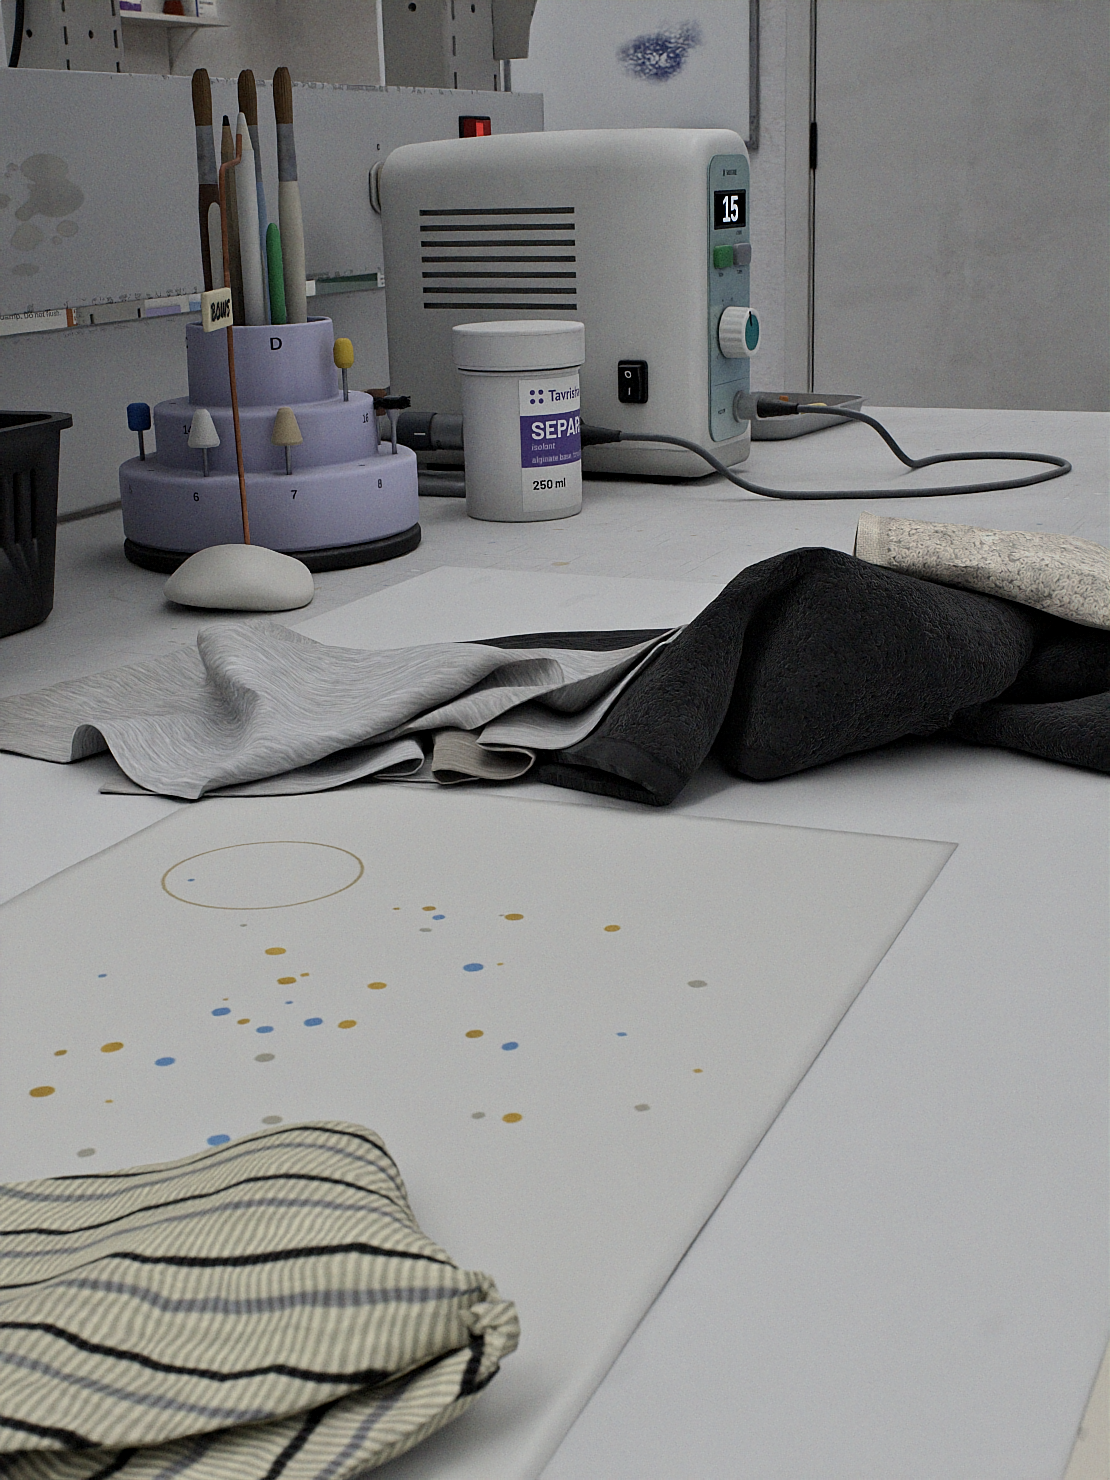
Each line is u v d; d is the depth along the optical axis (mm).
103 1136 371
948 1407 284
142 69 7799
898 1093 380
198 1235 302
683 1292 315
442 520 1051
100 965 452
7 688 727
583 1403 287
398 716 592
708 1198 342
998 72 3877
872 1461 272
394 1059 400
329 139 1251
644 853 515
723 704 561
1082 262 3905
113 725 599
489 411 1025
